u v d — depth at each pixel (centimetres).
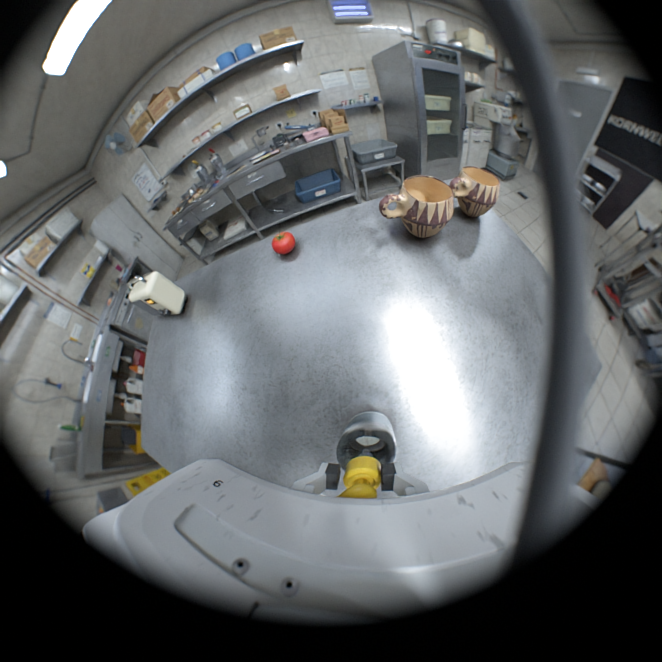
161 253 194.7
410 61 60.4
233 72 80.9
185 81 60.2
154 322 39.9
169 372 25.4
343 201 202.5
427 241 31.2
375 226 38.0
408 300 25.4
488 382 11.4
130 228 134.1
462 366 15.2
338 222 42.4
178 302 36.2
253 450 13.2
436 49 45.5
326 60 94.5
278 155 119.1
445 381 15.0
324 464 5.5
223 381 23.2
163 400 19.4
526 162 141.9
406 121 121.7
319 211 202.6
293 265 37.6
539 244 76.2
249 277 39.3
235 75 87.4
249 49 60.9
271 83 106.8
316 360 23.5
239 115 113.0
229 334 30.3
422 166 142.4
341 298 29.4
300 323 28.4
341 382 20.2
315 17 49.0
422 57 55.5
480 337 16.5
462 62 70.9
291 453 12.8
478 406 9.9
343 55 90.3
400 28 54.4
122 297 95.6
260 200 216.5
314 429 15.6
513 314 15.2
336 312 28.0
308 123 153.3
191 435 13.9
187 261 239.8
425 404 14.0
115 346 63.5
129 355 94.5
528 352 9.9
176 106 77.2
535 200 103.0
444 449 7.8
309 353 24.5
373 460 5.6
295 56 83.2
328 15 47.6
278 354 25.5
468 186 24.8
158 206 164.7
